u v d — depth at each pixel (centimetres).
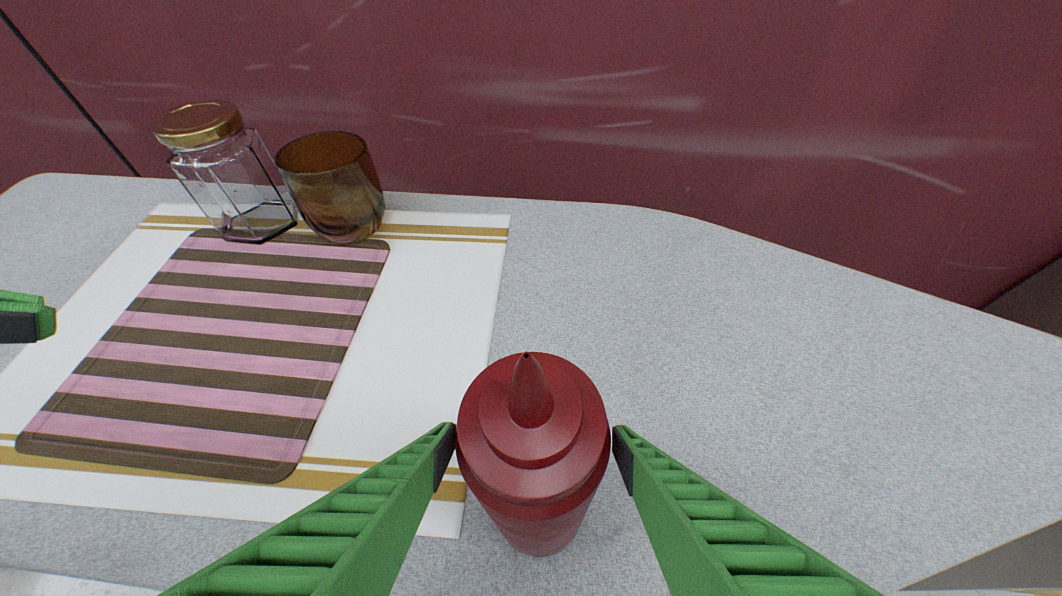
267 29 50.3
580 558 25.0
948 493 26.6
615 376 32.0
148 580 25.0
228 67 54.8
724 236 40.7
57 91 60.8
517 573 24.6
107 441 29.6
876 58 45.5
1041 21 41.3
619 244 40.4
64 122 65.3
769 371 32.0
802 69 47.2
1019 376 31.2
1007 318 70.2
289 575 6.1
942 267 69.2
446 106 55.8
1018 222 60.5
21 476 28.6
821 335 33.8
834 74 47.3
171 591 5.7
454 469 28.1
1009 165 53.6
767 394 30.9
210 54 53.7
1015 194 56.9
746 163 57.7
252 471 28.1
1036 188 55.8
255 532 26.2
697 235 40.9
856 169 56.5
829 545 25.1
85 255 41.3
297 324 35.2
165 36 52.4
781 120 52.2
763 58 46.8
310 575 6.1
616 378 31.9
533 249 40.3
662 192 63.3
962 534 25.2
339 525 7.7
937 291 74.0
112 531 26.5
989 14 41.3
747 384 31.4
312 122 60.2
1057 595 83.2
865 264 70.7
